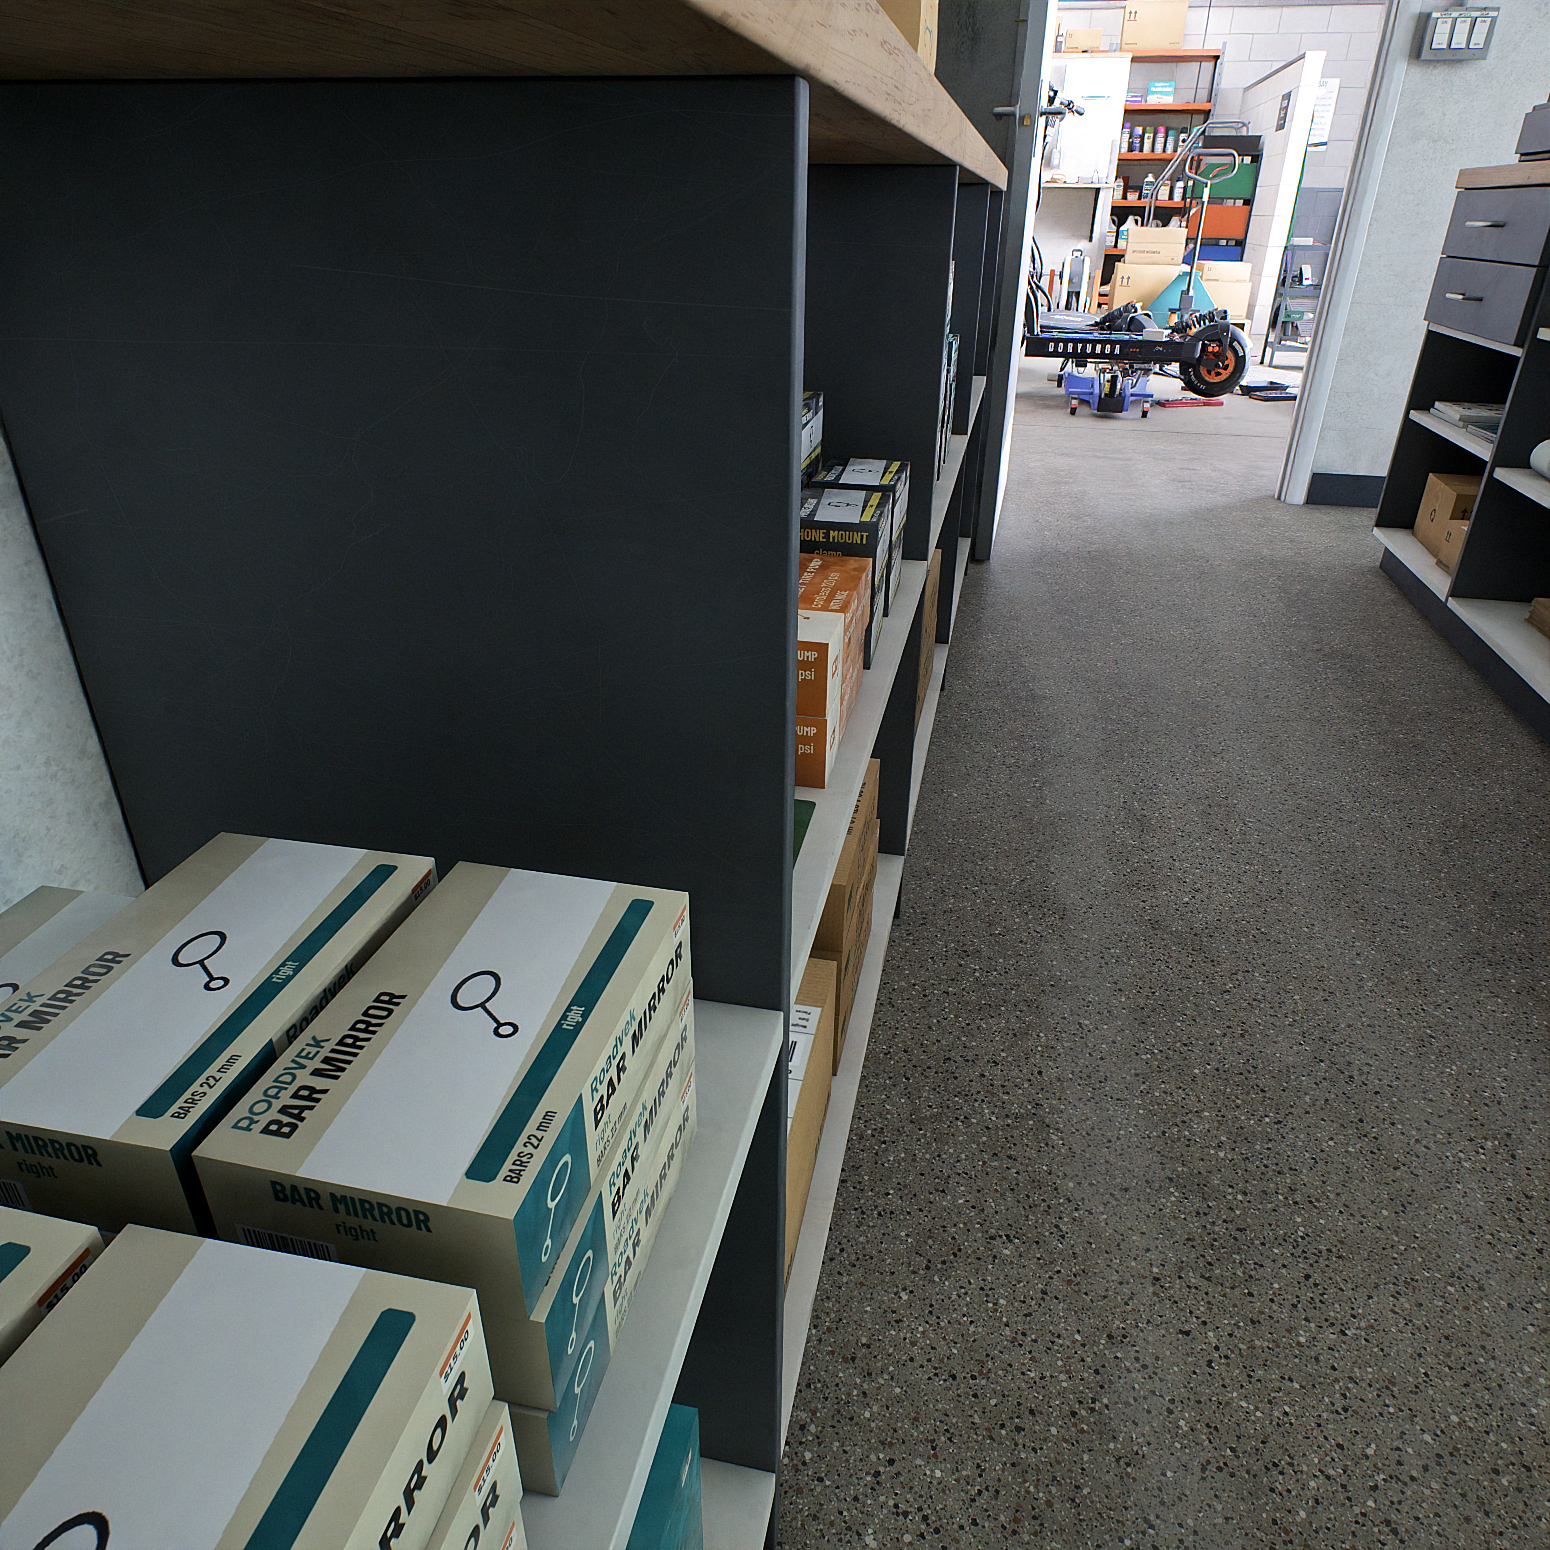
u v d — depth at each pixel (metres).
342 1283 0.252
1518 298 2.092
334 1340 0.240
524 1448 0.315
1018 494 3.551
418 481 0.435
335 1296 0.249
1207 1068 1.178
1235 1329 0.903
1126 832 1.624
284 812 0.529
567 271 0.386
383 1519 0.217
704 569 0.427
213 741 0.518
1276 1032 1.232
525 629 0.455
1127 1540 0.758
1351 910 1.450
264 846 0.422
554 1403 0.305
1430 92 2.951
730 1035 0.506
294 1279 0.253
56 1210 0.310
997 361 2.627
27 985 0.346
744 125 0.353
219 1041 0.324
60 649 0.506
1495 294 2.197
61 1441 0.219
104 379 0.443
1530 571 2.250
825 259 1.075
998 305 3.396
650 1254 0.400
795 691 0.458
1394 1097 1.143
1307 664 2.242
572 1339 0.313
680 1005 0.403
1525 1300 0.931
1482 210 2.307
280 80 0.377
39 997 0.341
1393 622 2.481
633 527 0.425
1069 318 6.209
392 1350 0.238
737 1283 0.622
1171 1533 0.763
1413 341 3.224
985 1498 0.782
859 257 1.068
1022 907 1.446
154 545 0.474
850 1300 0.922
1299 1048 1.208
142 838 0.557
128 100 0.390
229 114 0.385
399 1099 0.304
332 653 0.481
